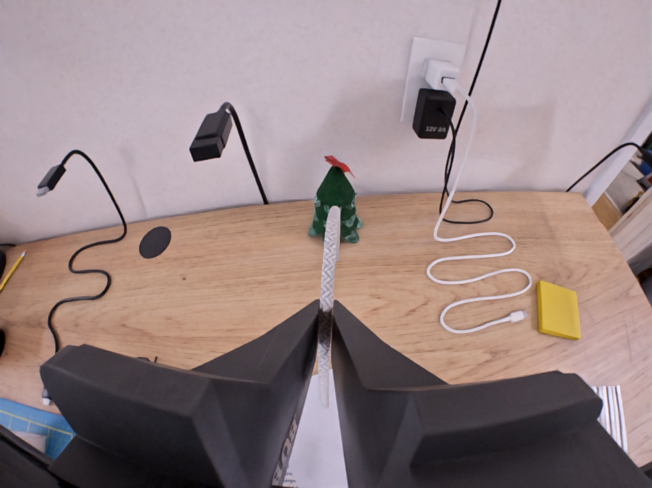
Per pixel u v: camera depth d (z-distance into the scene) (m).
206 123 0.182
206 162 0.348
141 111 0.262
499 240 0.363
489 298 0.307
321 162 0.376
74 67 0.188
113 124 0.264
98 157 0.297
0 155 0.231
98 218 0.394
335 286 0.328
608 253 0.341
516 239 0.363
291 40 0.230
